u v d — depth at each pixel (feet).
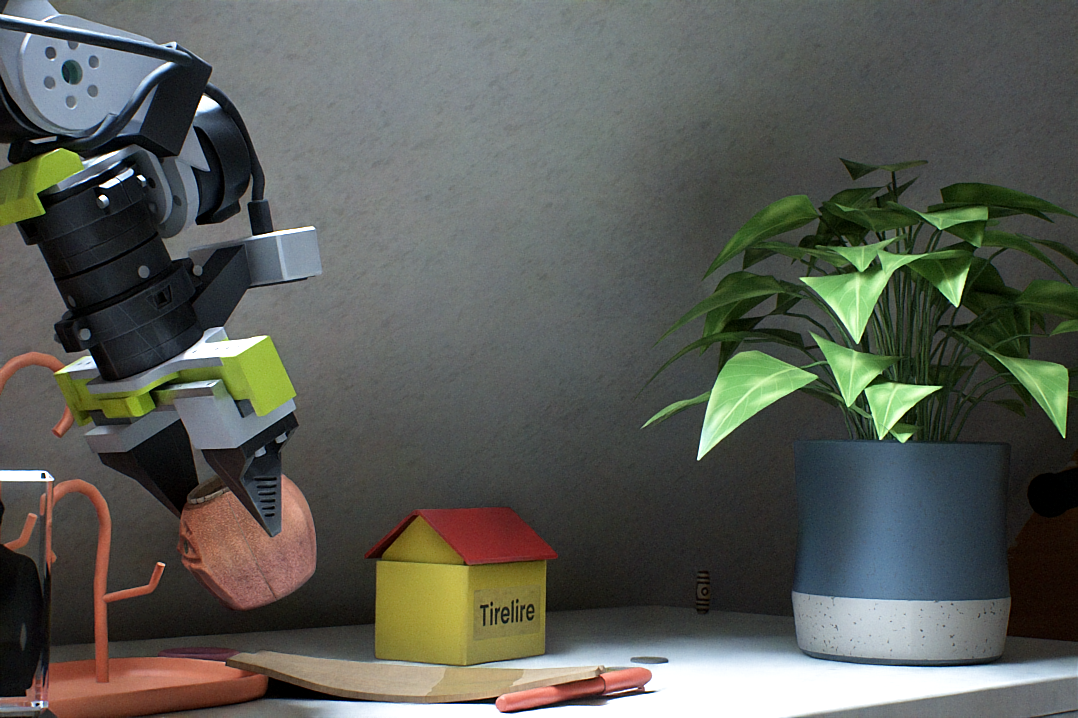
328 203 4.286
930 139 5.489
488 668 3.896
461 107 4.343
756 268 5.381
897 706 3.736
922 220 4.223
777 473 6.129
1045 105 5.727
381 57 4.116
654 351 5.341
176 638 4.688
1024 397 4.980
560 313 4.999
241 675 3.727
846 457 4.354
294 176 4.179
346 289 4.485
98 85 3.090
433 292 4.666
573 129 4.601
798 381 4.202
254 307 4.349
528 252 4.779
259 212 3.353
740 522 6.182
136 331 3.168
